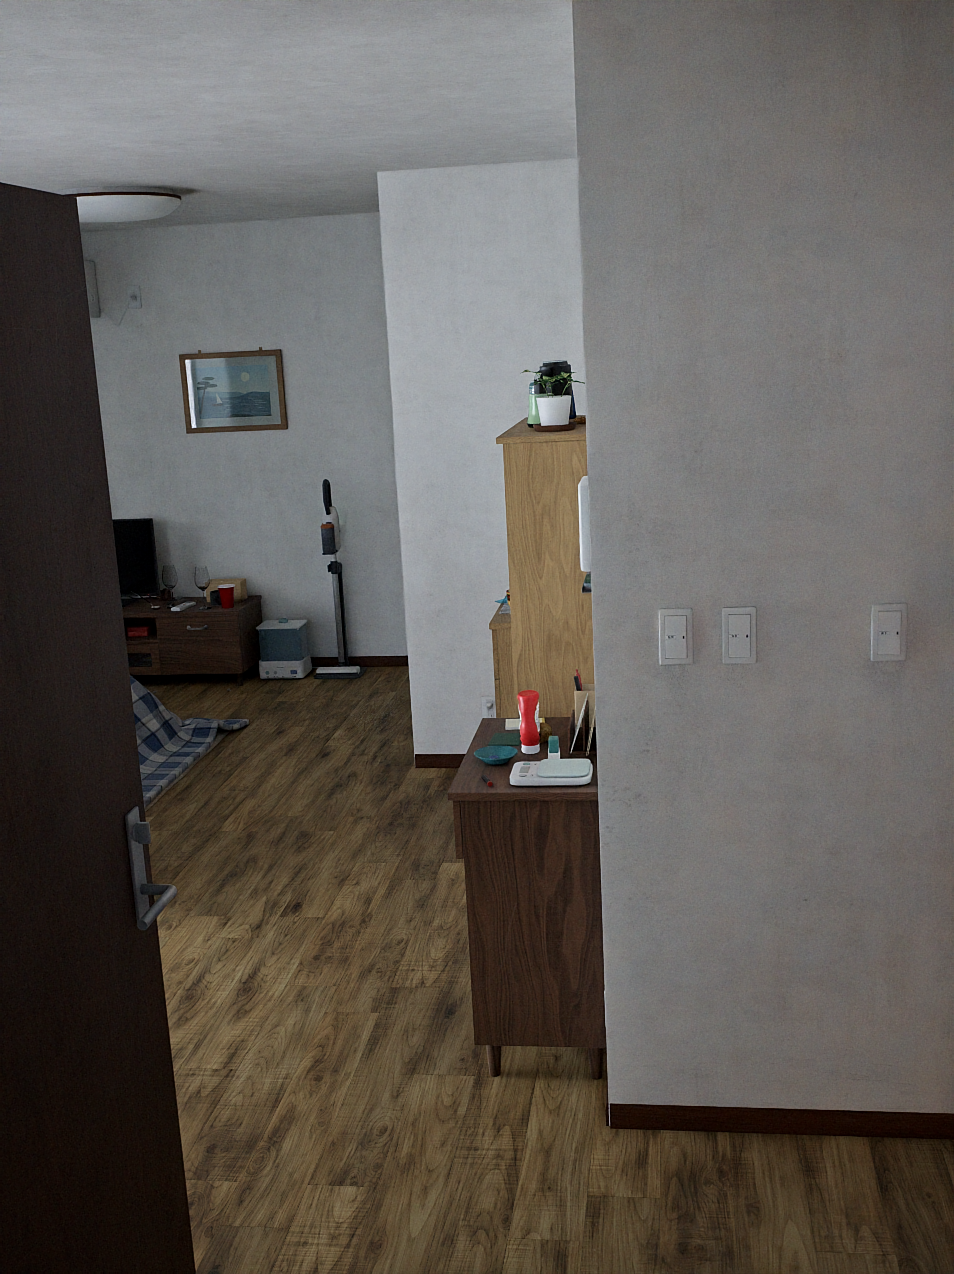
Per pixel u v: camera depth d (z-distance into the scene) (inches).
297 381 287.35
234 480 294.10
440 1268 106.35
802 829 115.06
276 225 280.62
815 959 117.53
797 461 108.28
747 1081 120.98
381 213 208.88
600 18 102.89
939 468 106.93
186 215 262.22
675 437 109.15
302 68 124.54
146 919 76.79
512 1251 107.86
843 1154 118.00
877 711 111.93
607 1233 109.40
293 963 159.46
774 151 103.34
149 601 298.25
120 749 79.29
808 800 114.42
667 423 108.99
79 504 74.46
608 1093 123.24
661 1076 122.01
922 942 115.88
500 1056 132.93
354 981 154.24
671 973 119.64
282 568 297.11
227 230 282.21
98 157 175.79
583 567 114.88
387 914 171.52
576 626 152.57
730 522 110.08
